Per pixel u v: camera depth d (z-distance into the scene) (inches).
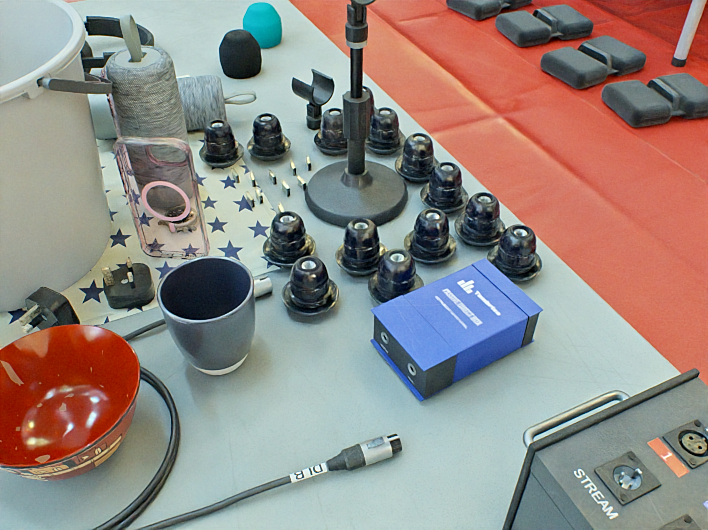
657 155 87.99
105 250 30.02
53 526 20.58
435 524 20.64
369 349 25.81
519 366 25.21
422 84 102.39
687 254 73.53
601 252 73.76
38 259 26.05
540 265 28.51
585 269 71.72
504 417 23.52
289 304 26.83
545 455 16.64
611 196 81.35
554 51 104.27
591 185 83.03
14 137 22.51
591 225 77.23
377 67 106.57
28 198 24.19
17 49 28.81
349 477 21.81
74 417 23.05
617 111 94.62
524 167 85.92
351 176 31.62
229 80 42.01
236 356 23.88
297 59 44.18
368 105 29.40
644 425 17.29
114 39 46.44
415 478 21.79
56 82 22.11
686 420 17.40
